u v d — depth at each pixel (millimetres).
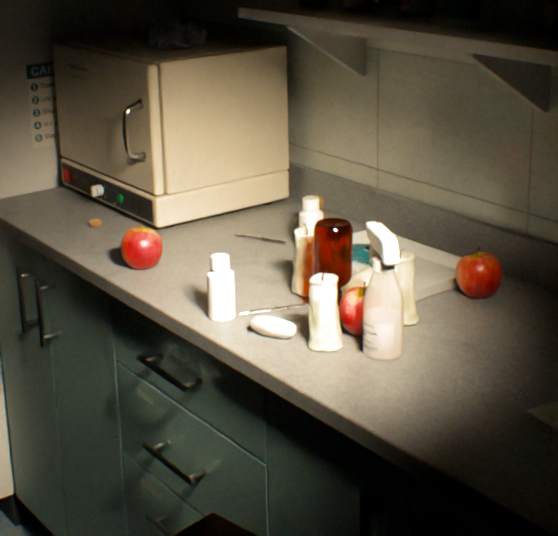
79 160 2543
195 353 1883
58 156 2673
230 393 1811
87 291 2201
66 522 2542
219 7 2651
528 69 1829
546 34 1670
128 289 2000
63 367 2378
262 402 1735
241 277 2042
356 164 2338
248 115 2364
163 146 2267
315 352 1717
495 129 1995
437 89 2097
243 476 1828
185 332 1846
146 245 2065
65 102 2546
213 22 2685
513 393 1565
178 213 2316
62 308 2321
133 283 2029
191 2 2749
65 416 2422
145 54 2321
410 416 1509
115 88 2331
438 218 2139
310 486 1667
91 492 2382
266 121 2395
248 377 1707
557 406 1515
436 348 1718
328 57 2347
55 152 2666
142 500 2174
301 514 1703
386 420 1500
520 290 1940
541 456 1397
